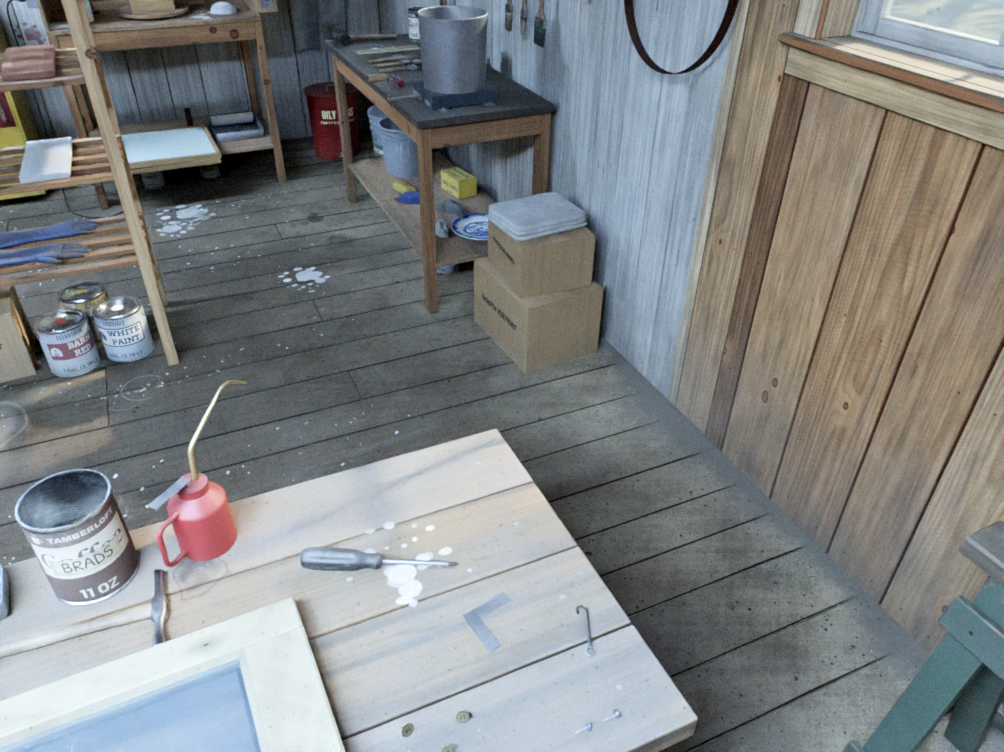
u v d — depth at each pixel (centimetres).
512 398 269.6
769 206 201.8
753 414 228.0
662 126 236.1
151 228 379.4
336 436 251.8
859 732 170.7
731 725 171.7
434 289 309.8
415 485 113.4
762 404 223.2
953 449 168.6
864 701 176.8
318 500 110.6
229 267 347.0
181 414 260.1
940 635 182.8
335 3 452.9
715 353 238.2
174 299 323.0
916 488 179.2
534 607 95.8
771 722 172.4
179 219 388.5
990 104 138.8
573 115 284.4
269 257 355.5
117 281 335.7
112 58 426.4
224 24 375.1
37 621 93.4
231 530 102.6
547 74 294.8
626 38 242.6
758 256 210.1
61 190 417.5
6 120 374.5
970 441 163.2
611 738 82.1
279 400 267.0
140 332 282.9
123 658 86.2
